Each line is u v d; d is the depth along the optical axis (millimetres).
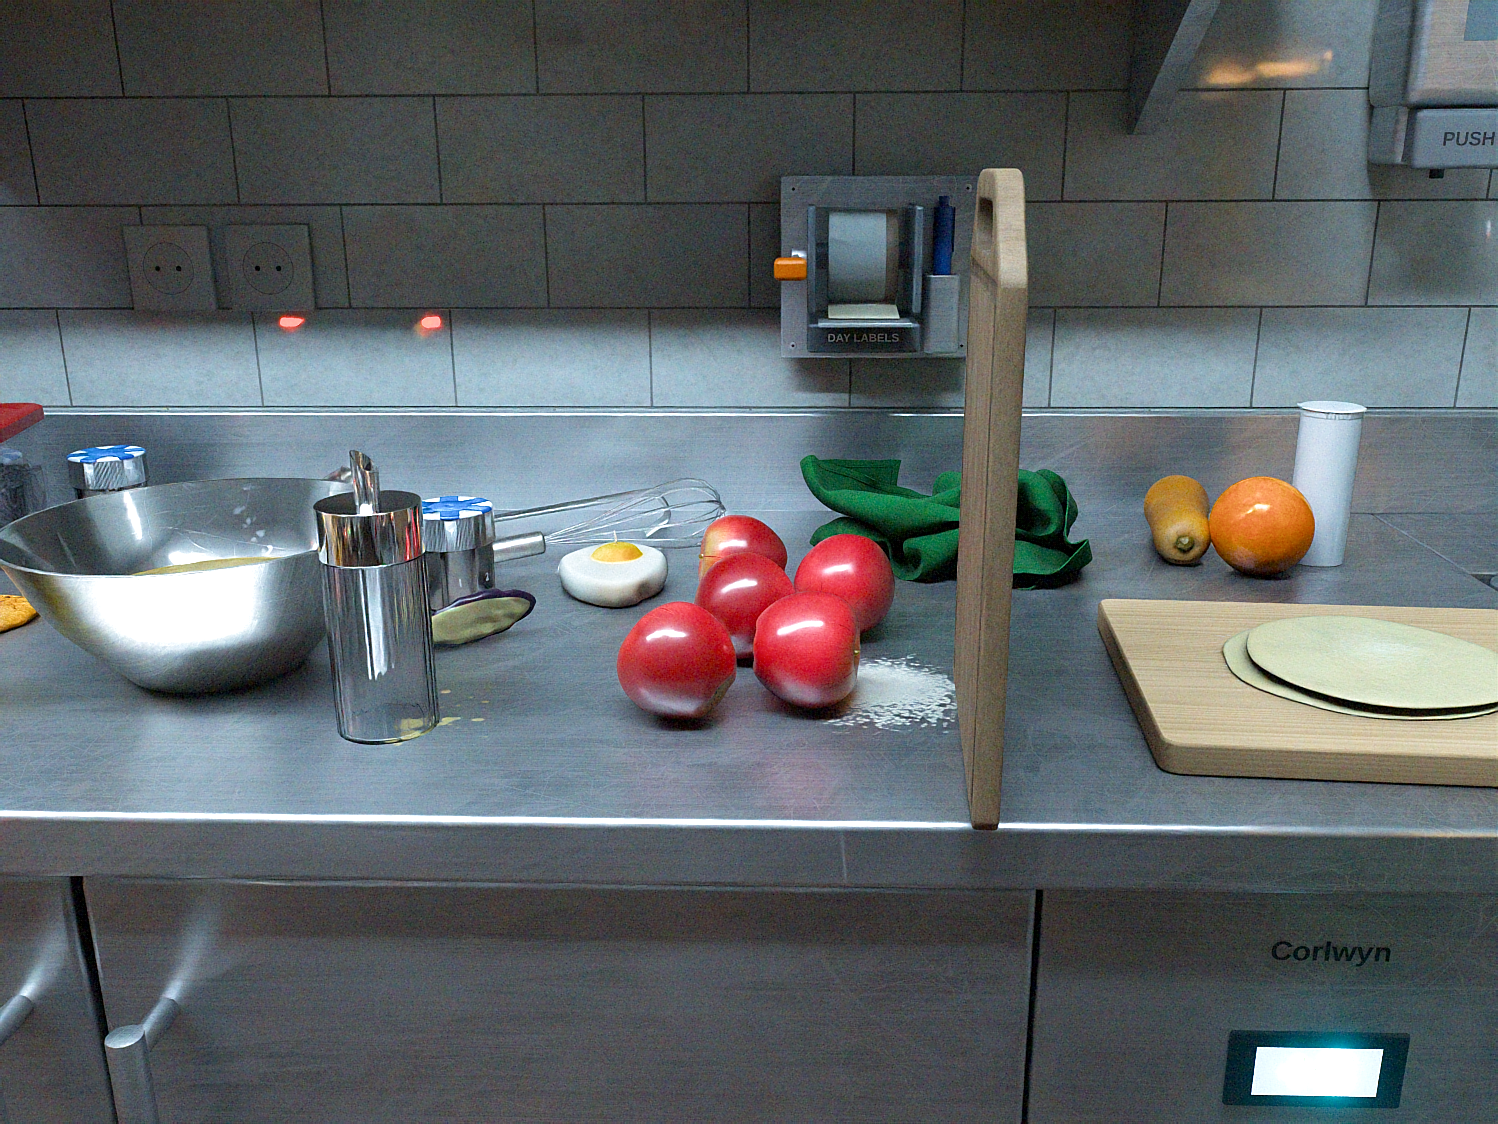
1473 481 1270
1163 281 1254
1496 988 714
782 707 827
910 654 916
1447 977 713
